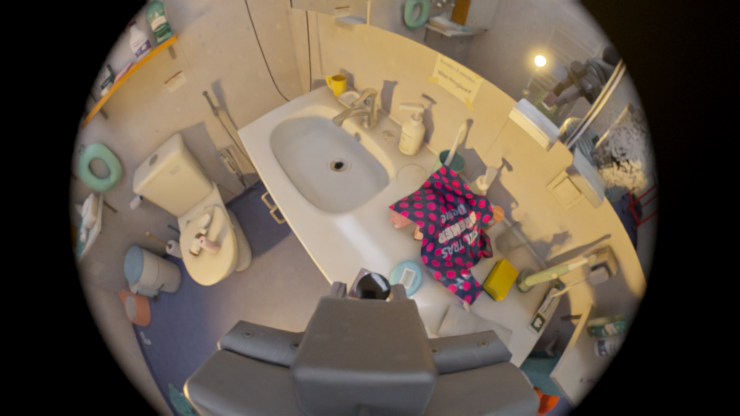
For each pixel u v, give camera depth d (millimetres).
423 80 519
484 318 428
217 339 1035
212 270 853
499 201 542
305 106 766
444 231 499
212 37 609
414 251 514
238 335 63
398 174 619
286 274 1292
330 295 130
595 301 313
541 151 351
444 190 564
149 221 964
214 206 1021
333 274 486
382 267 495
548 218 411
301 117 781
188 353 934
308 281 1278
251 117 1124
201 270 846
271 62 940
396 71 575
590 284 327
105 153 459
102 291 682
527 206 459
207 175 1084
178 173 824
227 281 1240
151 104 594
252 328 70
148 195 732
